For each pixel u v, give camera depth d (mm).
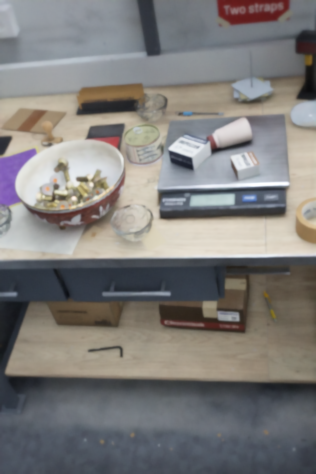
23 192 1334
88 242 1305
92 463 1847
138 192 1409
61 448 1901
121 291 1329
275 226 1250
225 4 1605
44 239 1334
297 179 1353
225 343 1892
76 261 1279
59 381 2092
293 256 1184
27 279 1393
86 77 1775
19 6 1683
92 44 1748
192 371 1834
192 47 1718
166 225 1306
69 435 1930
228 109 1617
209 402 1940
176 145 1370
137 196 1398
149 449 1852
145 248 1262
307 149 1430
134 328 1994
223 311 1837
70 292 1413
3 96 1864
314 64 1539
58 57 1795
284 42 1627
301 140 1461
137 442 1875
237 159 1312
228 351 1867
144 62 1713
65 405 2016
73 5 1662
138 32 1702
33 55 1800
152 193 1397
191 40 1702
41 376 1930
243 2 1595
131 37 1716
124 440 1887
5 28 1691
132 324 2008
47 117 1731
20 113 1774
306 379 1752
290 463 1750
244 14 1620
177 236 1274
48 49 1778
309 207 1229
